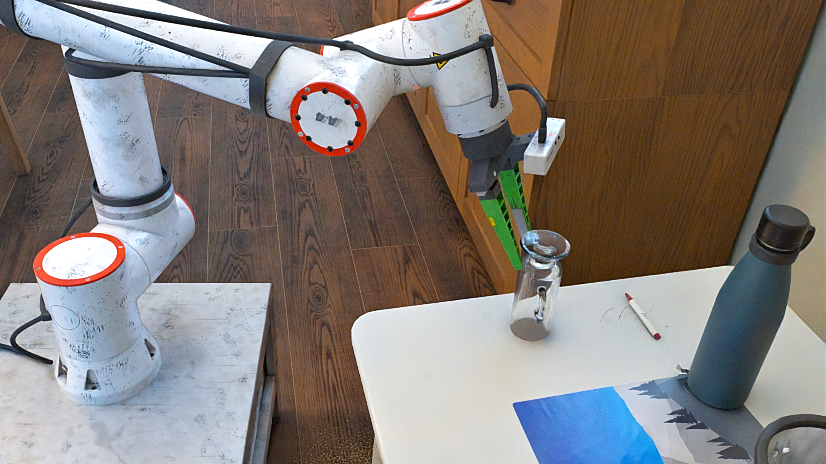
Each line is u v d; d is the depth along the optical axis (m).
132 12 0.652
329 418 1.484
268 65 0.725
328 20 3.327
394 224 2.046
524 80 1.345
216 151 2.330
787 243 0.755
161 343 1.171
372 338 0.960
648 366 0.941
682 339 0.985
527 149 0.802
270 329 1.315
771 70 1.306
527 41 1.335
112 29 0.744
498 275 1.596
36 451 0.996
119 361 1.053
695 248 1.526
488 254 1.656
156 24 0.740
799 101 1.343
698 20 1.219
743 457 0.829
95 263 0.993
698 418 0.873
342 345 1.653
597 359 0.947
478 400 0.882
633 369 0.935
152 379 1.107
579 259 1.478
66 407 1.059
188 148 2.338
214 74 0.728
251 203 2.100
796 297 1.393
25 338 1.167
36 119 2.450
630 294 1.056
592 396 0.894
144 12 0.652
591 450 0.828
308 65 0.733
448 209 2.119
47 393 1.078
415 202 2.142
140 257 1.057
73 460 0.987
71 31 0.755
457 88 0.789
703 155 1.387
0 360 1.127
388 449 0.818
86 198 2.084
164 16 0.655
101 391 1.054
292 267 1.872
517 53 1.369
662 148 1.358
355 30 3.240
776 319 0.802
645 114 1.306
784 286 0.785
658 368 0.939
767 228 0.760
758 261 0.782
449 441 0.831
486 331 0.980
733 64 1.283
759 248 0.773
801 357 0.966
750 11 1.229
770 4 1.229
